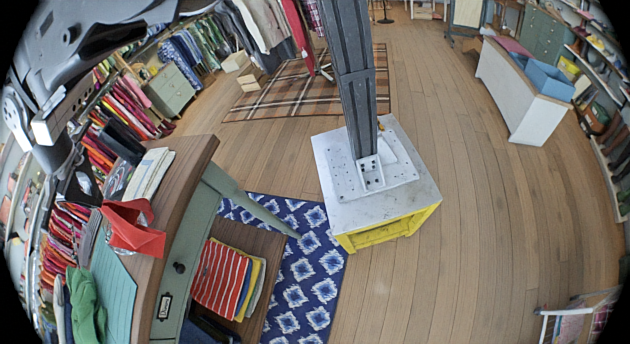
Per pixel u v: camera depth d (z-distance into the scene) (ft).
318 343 2.067
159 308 0.755
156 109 7.103
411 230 2.246
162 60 6.547
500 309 1.486
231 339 1.650
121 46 0.181
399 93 4.504
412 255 2.500
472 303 1.760
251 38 3.793
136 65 4.871
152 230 0.741
